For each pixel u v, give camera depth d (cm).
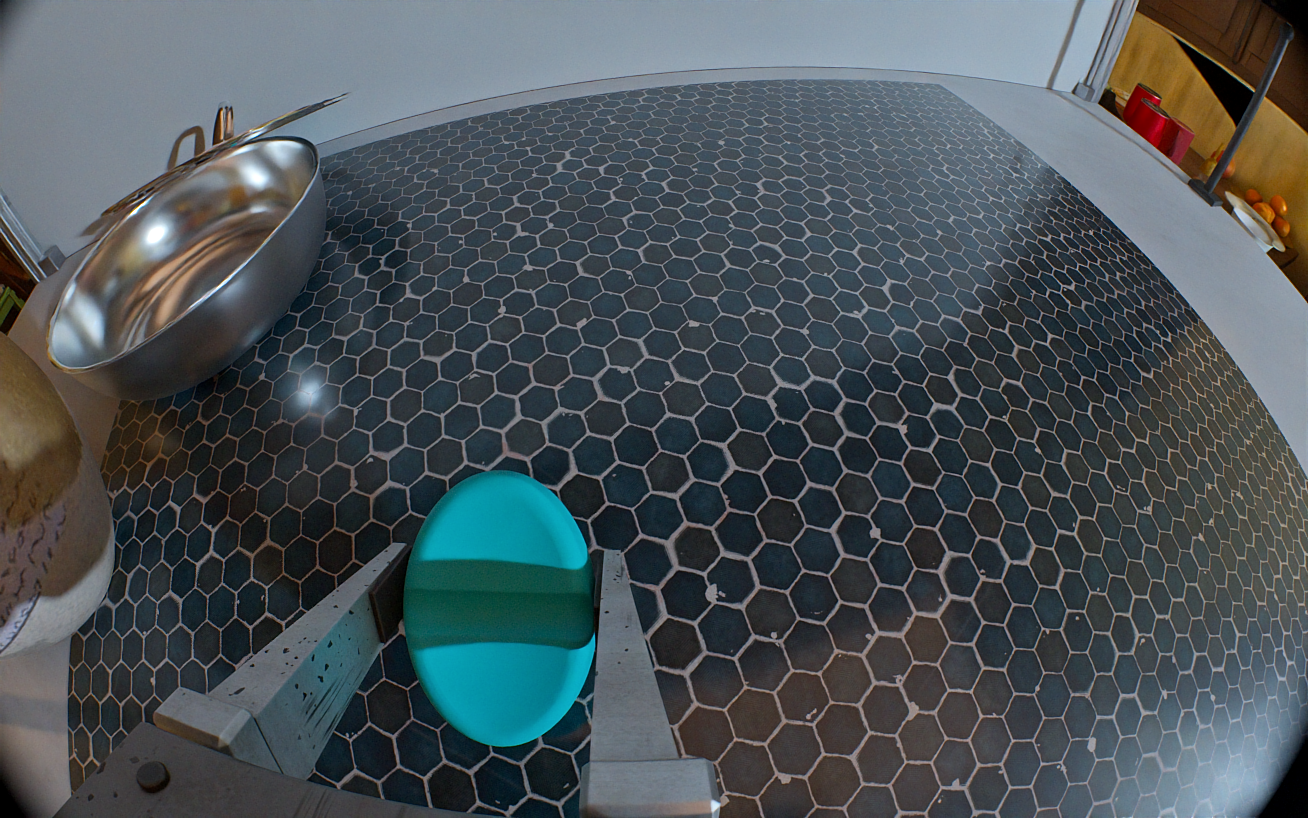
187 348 23.1
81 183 36.1
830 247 34.3
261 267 25.4
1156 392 26.5
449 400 26.8
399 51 43.4
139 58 30.6
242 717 6.8
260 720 7.3
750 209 36.8
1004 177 42.6
